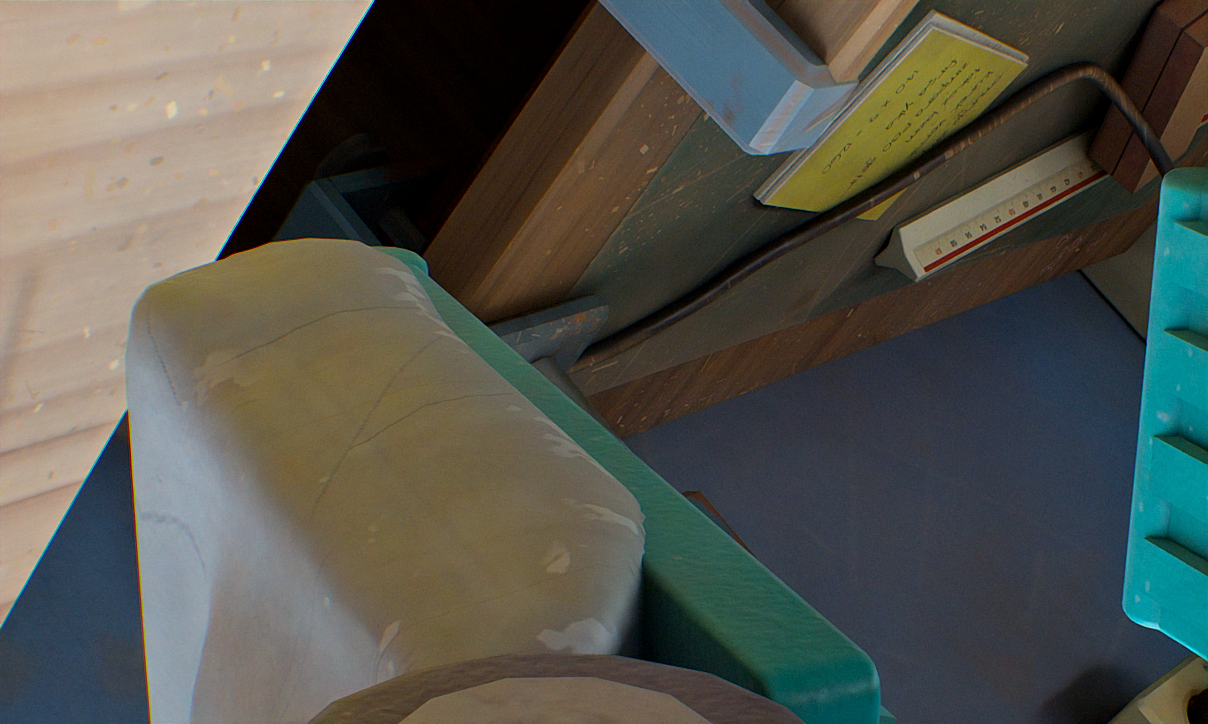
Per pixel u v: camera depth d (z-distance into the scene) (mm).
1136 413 1313
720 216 833
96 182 219
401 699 60
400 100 957
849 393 1152
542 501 73
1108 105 1076
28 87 198
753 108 601
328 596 72
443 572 70
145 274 240
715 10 600
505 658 63
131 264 236
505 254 734
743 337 968
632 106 703
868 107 835
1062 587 1154
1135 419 1308
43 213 216
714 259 865
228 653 80
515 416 80
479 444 77
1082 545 1190
